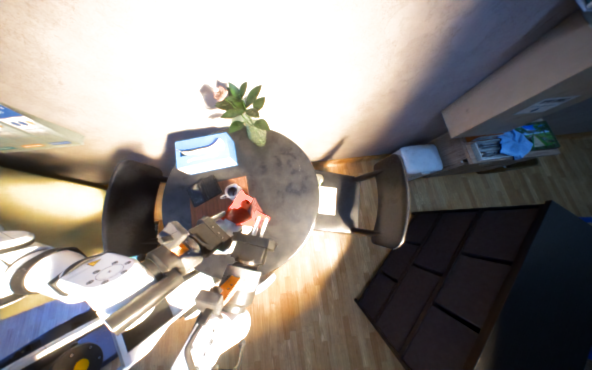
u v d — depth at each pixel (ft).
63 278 0.726
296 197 2.036
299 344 3.701
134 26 1.128
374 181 4.631
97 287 0.705
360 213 4.414
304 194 2.046
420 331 2.276
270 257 1.868
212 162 1.881
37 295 2.566
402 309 2.733
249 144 2.196
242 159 2.144
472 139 3.071
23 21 1.037
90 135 2.196
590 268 1.841
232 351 3.652
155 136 2.394
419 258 3.169
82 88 1.526
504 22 1.404
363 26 1.302
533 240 1.906
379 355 3.674
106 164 3.064
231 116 1.454
